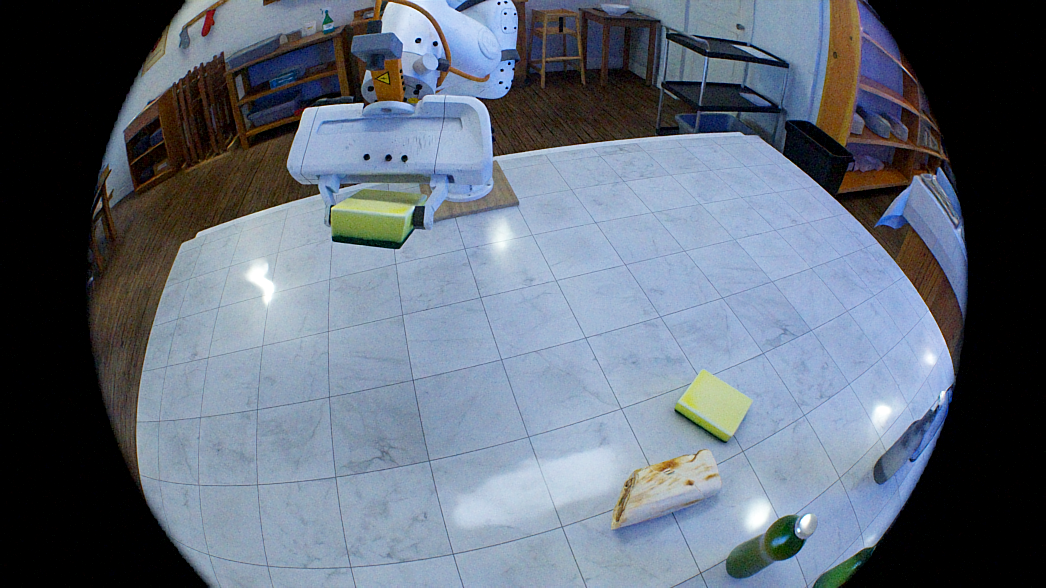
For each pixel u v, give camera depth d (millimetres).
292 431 528
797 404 542
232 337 649
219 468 463
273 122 3302
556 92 3752
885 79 2168
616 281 740
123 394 1347
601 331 662
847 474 438
